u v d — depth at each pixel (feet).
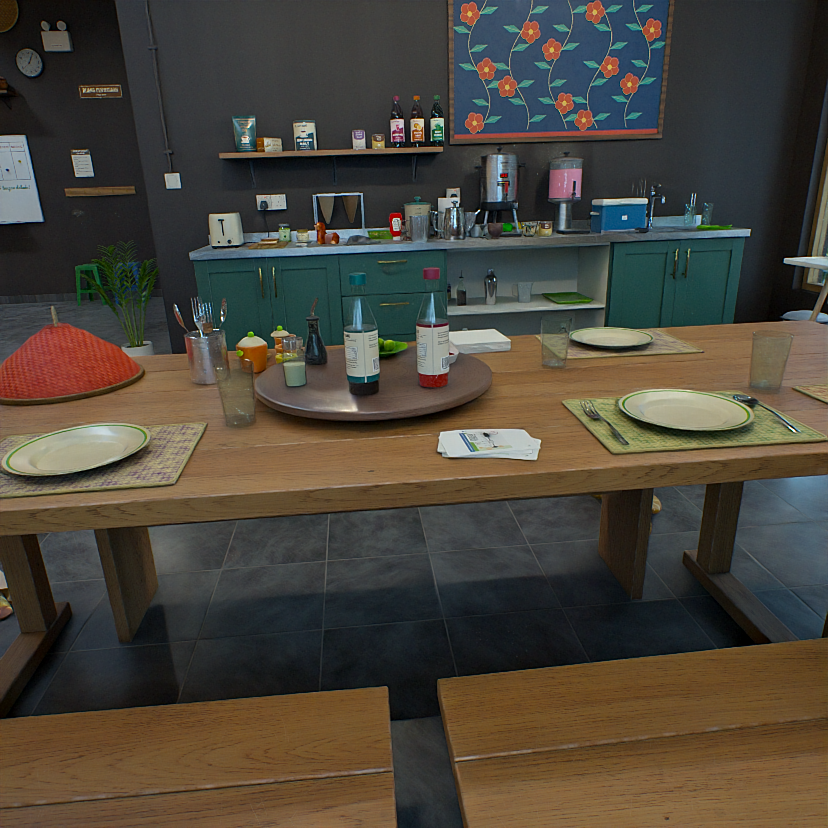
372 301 11.737
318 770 2.660
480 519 7.498
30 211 24.171
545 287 13.682
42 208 24.230
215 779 2.635
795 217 13.357
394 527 7.387
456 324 13.768
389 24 11.816
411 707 4.800
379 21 11.784
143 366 5.233
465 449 3.264
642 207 11.897
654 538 6.967
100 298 25.504
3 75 22.674
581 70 12.338
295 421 3.833
